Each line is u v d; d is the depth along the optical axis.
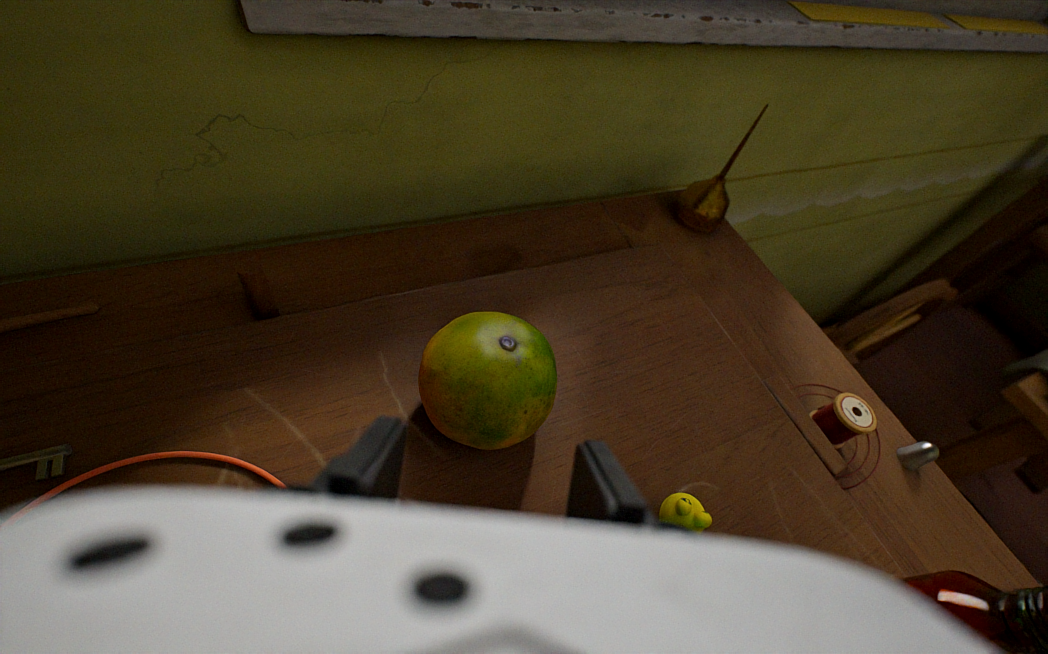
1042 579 1.221
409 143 0.366
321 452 0.258
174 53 0.260
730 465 0.311
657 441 0.309
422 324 0.320
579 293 0.368
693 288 0.401
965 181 0.980
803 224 0.810
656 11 0.352
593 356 0.336
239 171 0.328
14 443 0.229
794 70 0.483
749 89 0.478
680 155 0.518
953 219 1.171
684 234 0.470
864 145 0.674
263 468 0.247
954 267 1.125
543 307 0.352
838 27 0.440
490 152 0.406
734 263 0.462
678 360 0.352
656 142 0.484
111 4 0.234
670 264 0.411
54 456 0.223
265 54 0.278
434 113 0.354
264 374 0.276
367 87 0.318
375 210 0.405
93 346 0.282
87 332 0.286
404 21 0.282
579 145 0.443
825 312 1.404
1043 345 1.672
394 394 0.287
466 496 0.262
